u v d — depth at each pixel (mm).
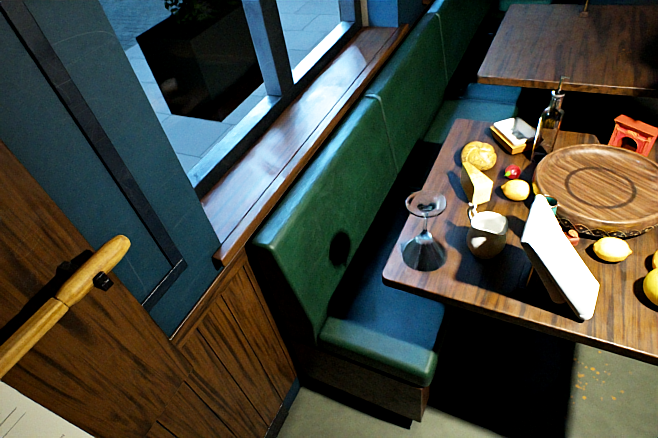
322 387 1578
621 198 982
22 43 516
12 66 512
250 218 1005
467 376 1524
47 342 618
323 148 1225
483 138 1292
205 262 925
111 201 678
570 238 952
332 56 1540
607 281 892
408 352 1153
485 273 951
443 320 1207
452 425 1433
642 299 852
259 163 1155
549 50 1606
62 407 666
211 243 928
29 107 539
